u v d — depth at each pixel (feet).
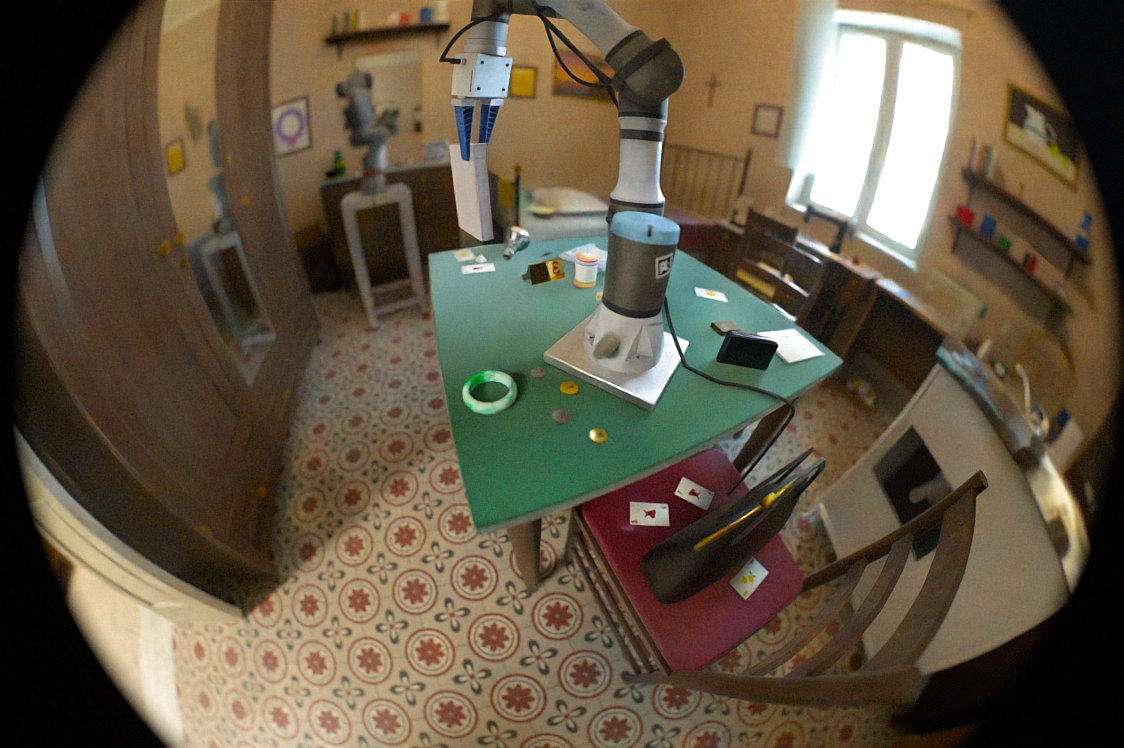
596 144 8.997
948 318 3.218
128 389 0.772
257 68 1.841
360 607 2.145
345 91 3.281
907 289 4.011
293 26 3.114
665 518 1.875
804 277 6.427
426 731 1.308
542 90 7.301
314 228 6.275
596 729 1.510
